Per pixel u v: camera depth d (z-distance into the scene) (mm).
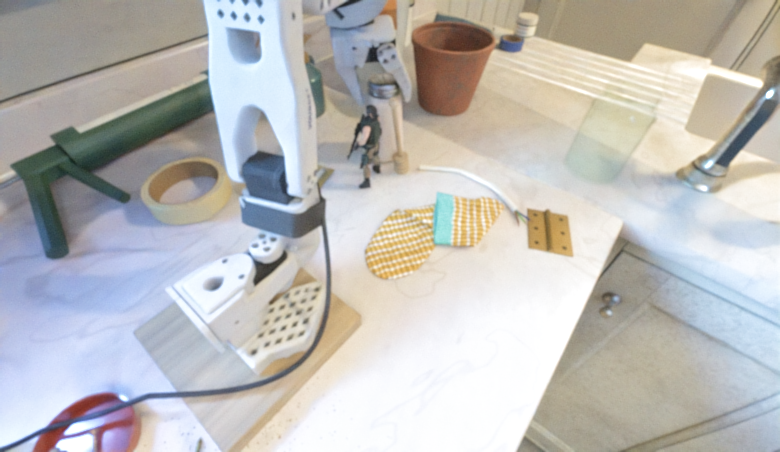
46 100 448
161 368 275
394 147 463
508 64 704
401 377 292
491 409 277
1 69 418
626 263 469
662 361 536
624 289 495
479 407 278
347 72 382
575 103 604
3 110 422
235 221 405
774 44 1041
